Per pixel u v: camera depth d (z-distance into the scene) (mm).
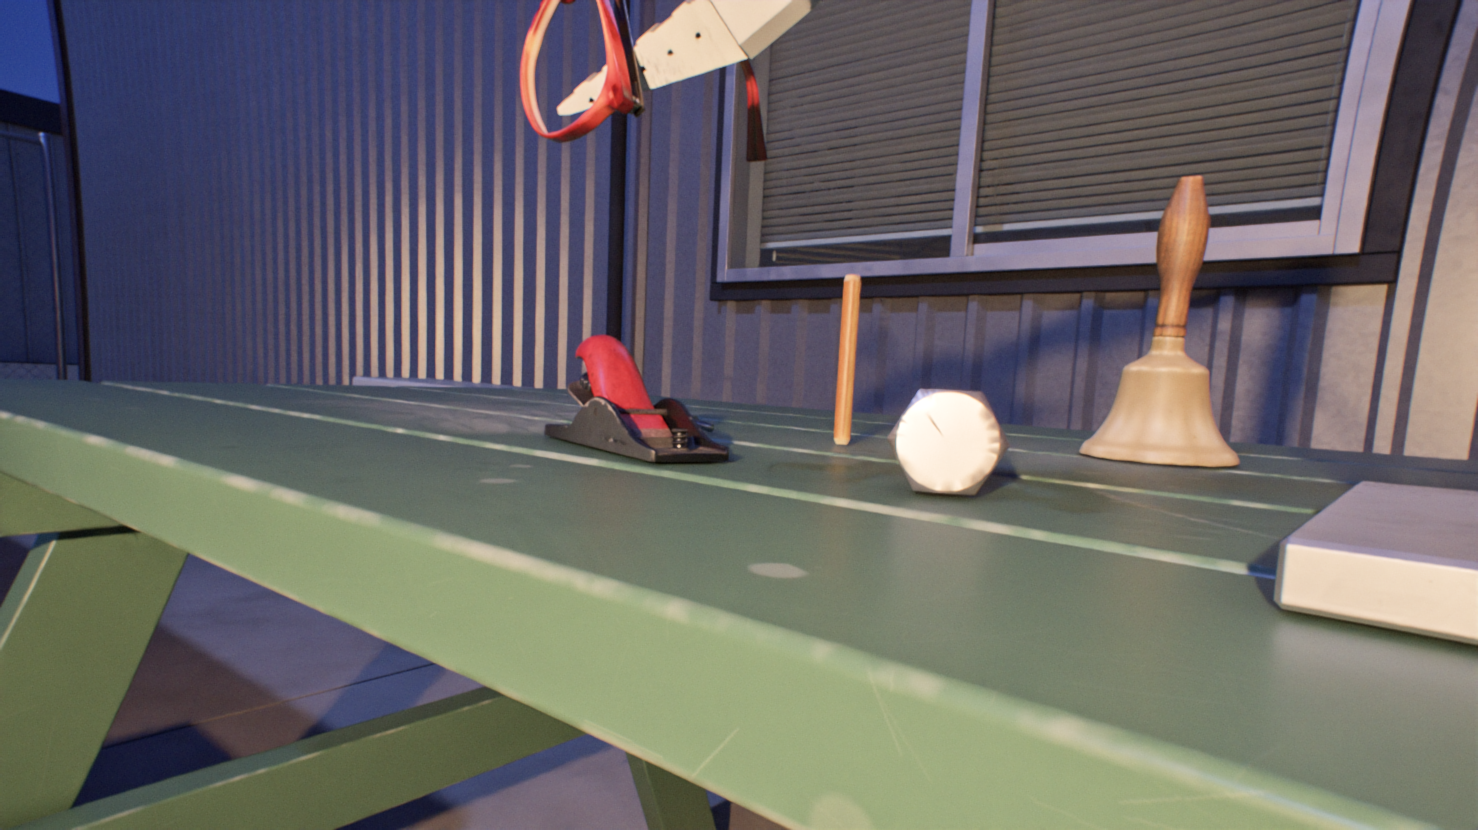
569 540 227
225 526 316
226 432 453
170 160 5469
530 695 205
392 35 3806
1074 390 1993
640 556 212
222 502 317
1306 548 184
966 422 329
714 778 168
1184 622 178
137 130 5788
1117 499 356
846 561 217
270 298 4698
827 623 164
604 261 3022
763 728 160
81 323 6639
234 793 789
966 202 2097
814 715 152
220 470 324
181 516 343
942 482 332
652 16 2812
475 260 3482
